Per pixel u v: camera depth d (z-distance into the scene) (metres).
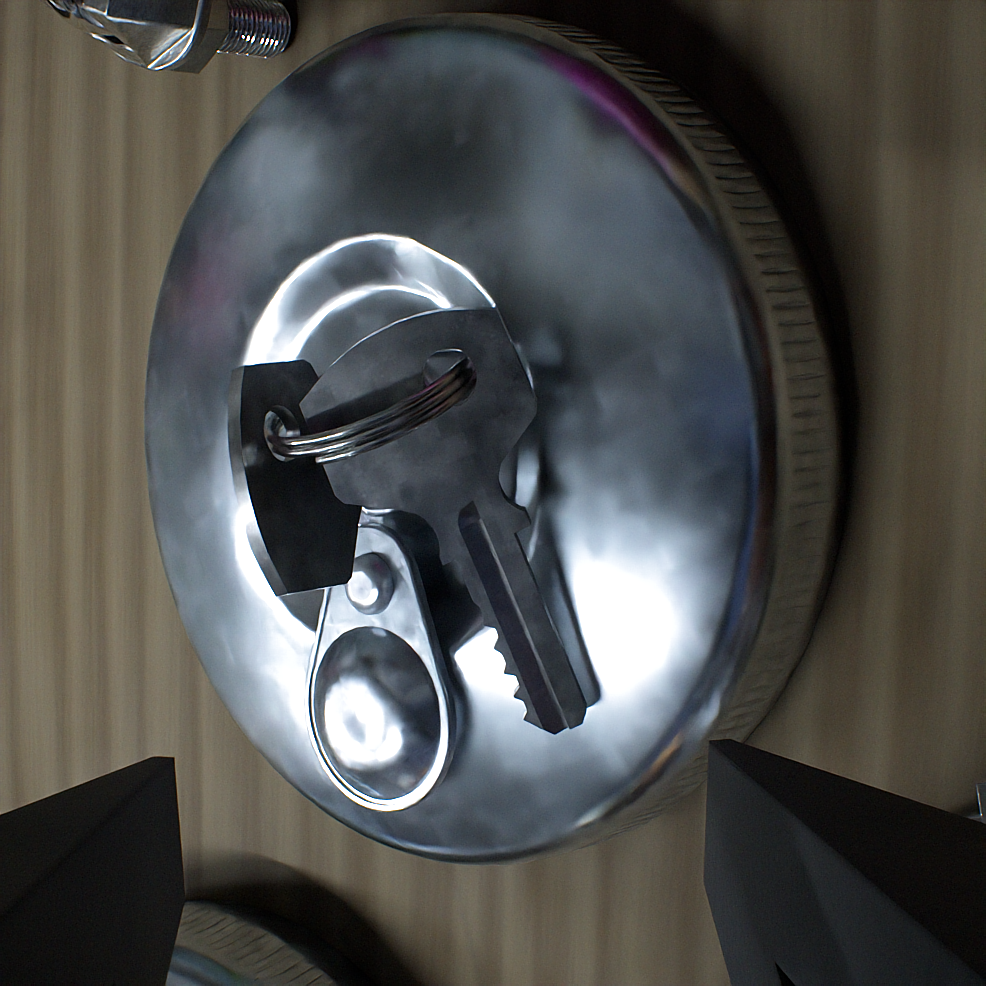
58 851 0.097
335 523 0.202
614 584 0.197
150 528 0.274
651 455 0.193
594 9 0.221
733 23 0.210
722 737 0.204
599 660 0.200
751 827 0.110
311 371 0.203
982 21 0.192
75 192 0.278
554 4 0.224
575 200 0.197
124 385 0.275
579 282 0.196
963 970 0.075
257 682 0.230
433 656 0.207
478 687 0.207
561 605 0.200
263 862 0.267
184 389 0.233
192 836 0.275
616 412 0.194
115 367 0.276
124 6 0.214
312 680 0.219
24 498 0.291
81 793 0.110
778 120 0.208
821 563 0.202
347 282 0.215
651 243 0.193
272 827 0.265
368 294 0.214
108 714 0.284
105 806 0.107
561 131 0.198
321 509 0.200
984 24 0.192
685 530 0.193
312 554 0.198
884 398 0.203
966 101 0.194
